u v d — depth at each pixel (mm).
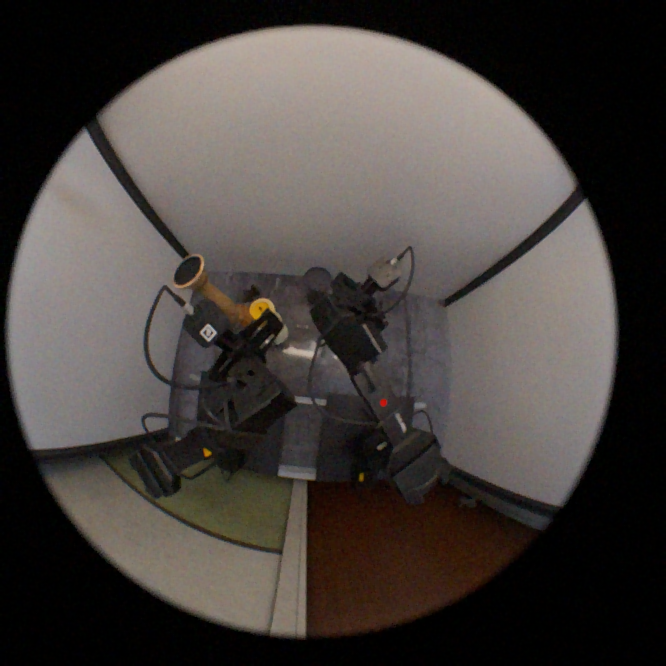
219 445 159
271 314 261
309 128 180
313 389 637
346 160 249
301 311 717
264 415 168
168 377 602
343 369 658
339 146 217
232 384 181
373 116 132
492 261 373
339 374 653
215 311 178
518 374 276
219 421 145
